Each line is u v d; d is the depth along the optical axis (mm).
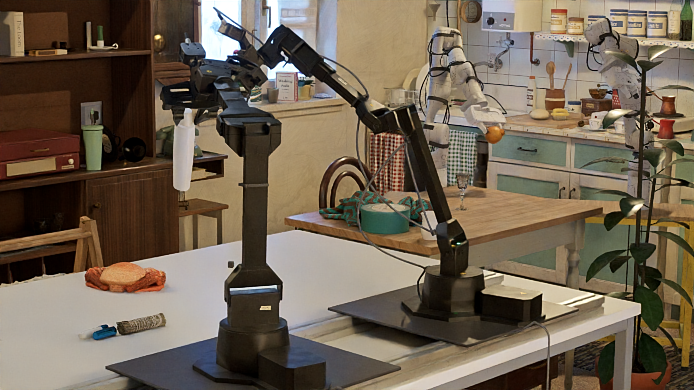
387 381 2372
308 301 2967
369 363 2366
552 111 6728
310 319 2819
